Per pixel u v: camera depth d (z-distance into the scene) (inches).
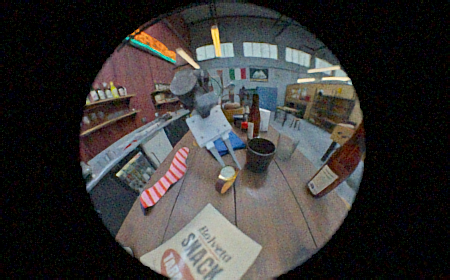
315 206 4.18
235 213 6.19
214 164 11.14
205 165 11.12
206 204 6.63
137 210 5.27
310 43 82.41
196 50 137.96
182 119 84.89
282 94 191.20
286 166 9.02
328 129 81.12
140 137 39.48
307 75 140.14
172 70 86.35
